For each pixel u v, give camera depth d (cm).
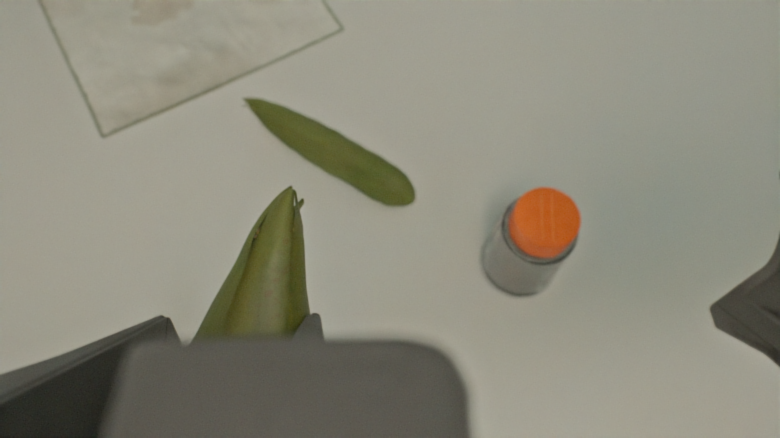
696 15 59.6
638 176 53.1
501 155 53.7
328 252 50.2
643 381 46.6
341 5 59.6
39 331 47.6
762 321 24.4
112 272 49.4
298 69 56.8
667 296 49.1
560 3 60.0
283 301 14.3
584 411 45.8
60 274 49.3
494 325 48.1
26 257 49.8
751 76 57.0
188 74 56.4
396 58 57.4
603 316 48.5
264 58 57.1
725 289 49.4
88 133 54.1
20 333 47.6
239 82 56.3
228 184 52.4
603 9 59.7
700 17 59.5
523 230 40.5
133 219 51.2
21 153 53.3
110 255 50.0
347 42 58.0
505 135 54.5
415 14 59.3
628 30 58.8
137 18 58.6
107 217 51.2
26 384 9.4
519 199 41.3
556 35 58.5
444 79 56.6
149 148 53.6
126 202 51.7
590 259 50.2
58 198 51.8
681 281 49.6
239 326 13.9
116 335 12.6
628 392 46.3
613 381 46.6
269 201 51.9
